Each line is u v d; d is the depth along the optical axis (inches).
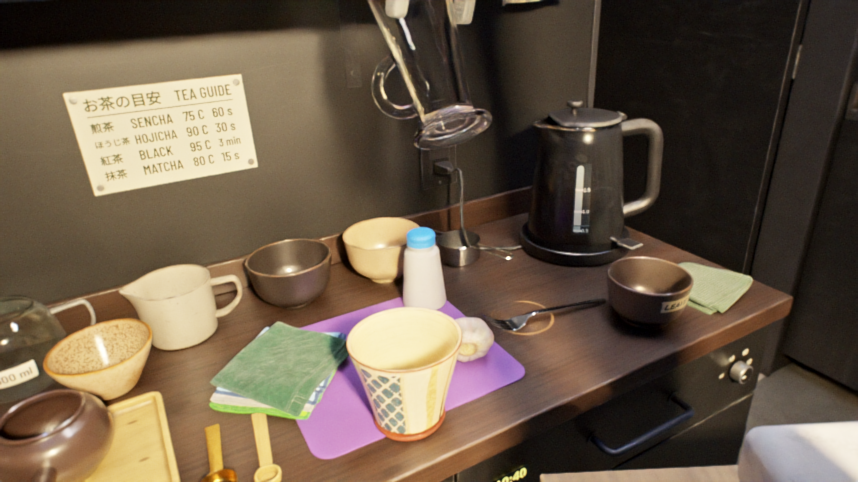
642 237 37.55
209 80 28.96
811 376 73.70
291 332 26.89
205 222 31.84
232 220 32.54
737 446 34.78
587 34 40.17
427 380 19.96
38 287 28.91
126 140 28.10
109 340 26.58
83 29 26.03
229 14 28.72
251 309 31.41
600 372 24.86
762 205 68.38
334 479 20.12
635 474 19.23
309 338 26.41
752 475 11.18
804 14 59.28
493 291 31.91
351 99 33.43
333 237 35.47
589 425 26.01
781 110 63.35
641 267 29.61
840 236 63.81
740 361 30.56
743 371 30.00
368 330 22.68
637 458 29.27
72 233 28.79
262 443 21.62
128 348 26.61
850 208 62.19
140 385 25.64
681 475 19.10
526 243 36.00
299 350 25.62
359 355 21.92
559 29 38.85
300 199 34.10
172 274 29.89
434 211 38.53
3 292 28.23
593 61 41.00
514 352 26.53
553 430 24.77
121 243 30.09
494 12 35.97
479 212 40.44
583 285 32.03
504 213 41.61
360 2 31.68
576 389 23.91
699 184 74.30
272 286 29.16
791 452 10.64
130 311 31.03
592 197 32.93
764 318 29.08
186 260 32.08
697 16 68.85
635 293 26.35
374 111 34.40
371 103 34.12
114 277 30.52
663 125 77.14
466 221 40.15
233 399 23.69
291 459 21.09
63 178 27.74
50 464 18.57
